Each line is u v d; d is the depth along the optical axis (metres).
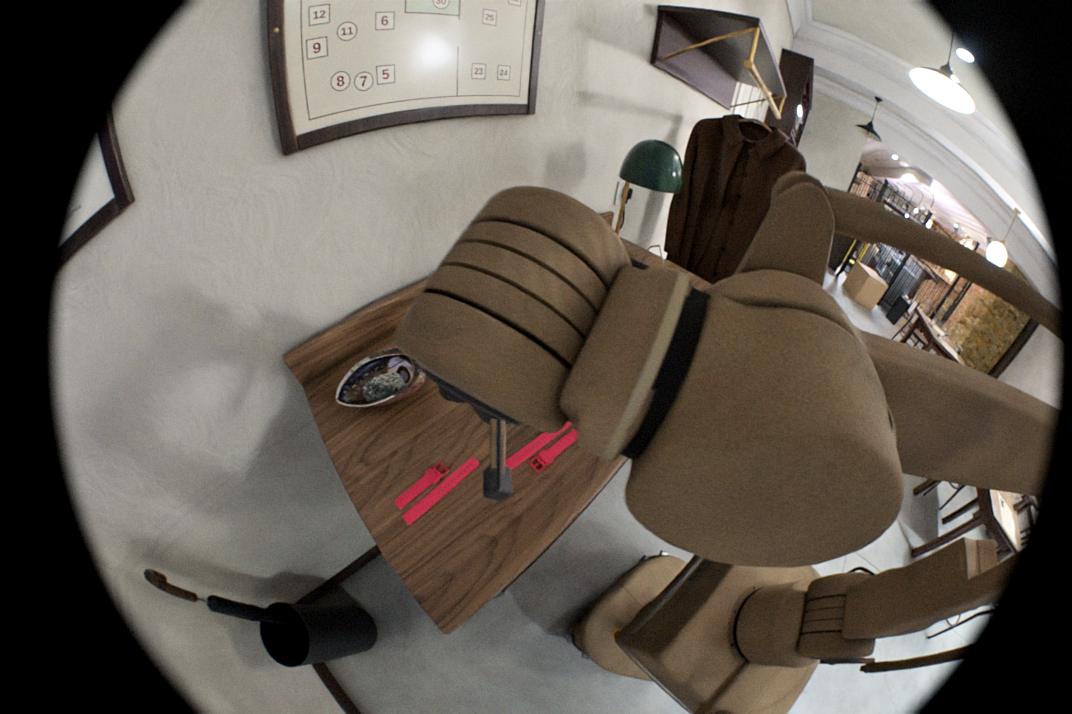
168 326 0.197
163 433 0.216
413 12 0.224
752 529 0.062
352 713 0.425
